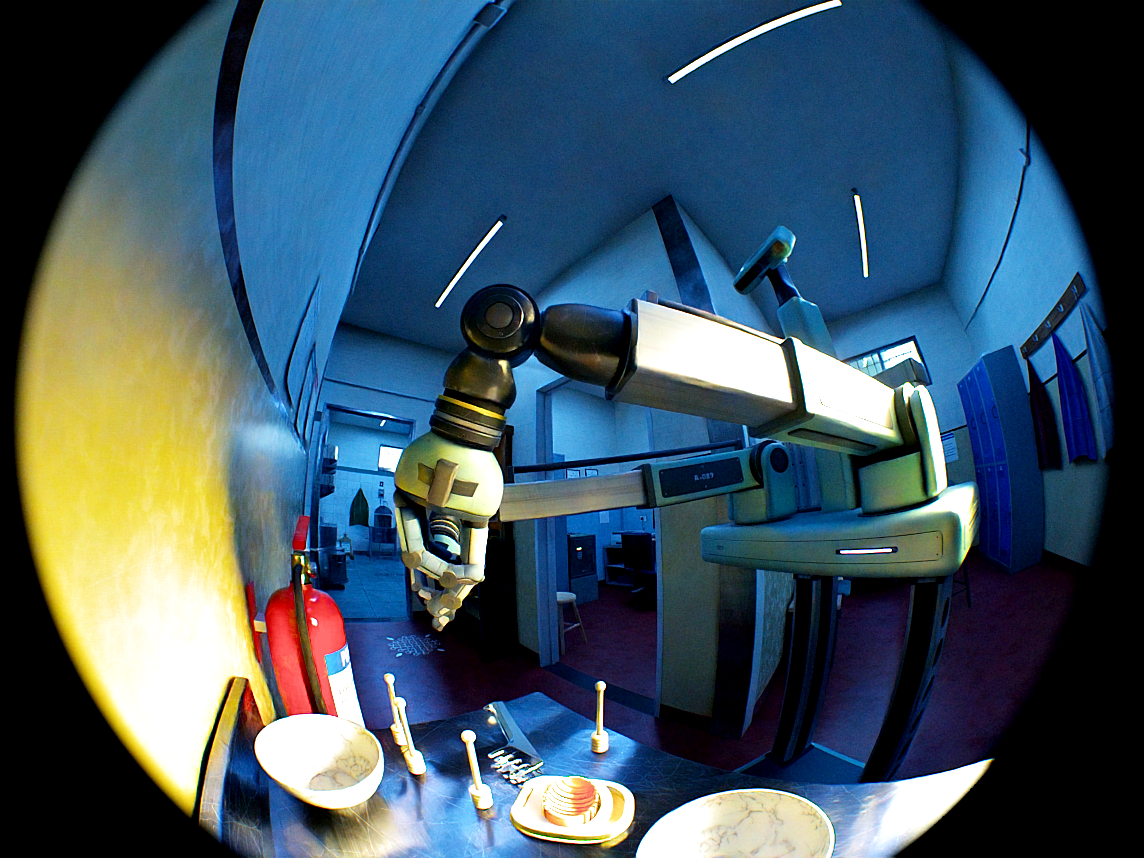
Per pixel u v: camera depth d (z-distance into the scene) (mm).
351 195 534
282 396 524
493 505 235
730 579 1044
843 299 2373
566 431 4475
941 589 221
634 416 4993
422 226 1792
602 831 94
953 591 839
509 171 1472
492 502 234
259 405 362
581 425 4708
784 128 981
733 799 86
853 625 1309
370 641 1781
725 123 1069
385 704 1026
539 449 2249
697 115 1060
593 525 4359
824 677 464
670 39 656
